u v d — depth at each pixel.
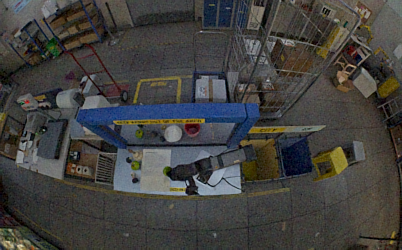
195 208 1.541
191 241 1.376
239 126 0.697
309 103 2.118
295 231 1.353
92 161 1.549
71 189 1.555
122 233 1.378
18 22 1.511
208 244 1.359
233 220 1.474
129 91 2.212
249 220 1.465
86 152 1.585
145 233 1.400
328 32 2.389
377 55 2.084
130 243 1.331
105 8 2.441
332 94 2.224
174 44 2.683
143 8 2.672
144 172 0.964
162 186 0.928
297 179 1.636
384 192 1.312
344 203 1.411
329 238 1.224
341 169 1.227
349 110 2.081
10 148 1.355
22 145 0.985
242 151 0.707
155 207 1.538
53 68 2.692
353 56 2.747
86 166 1.420
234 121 0.612
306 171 1.236
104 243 1.292
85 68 2.532
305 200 1.512
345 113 2.050
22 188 1.421
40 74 2.672
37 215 1.278
